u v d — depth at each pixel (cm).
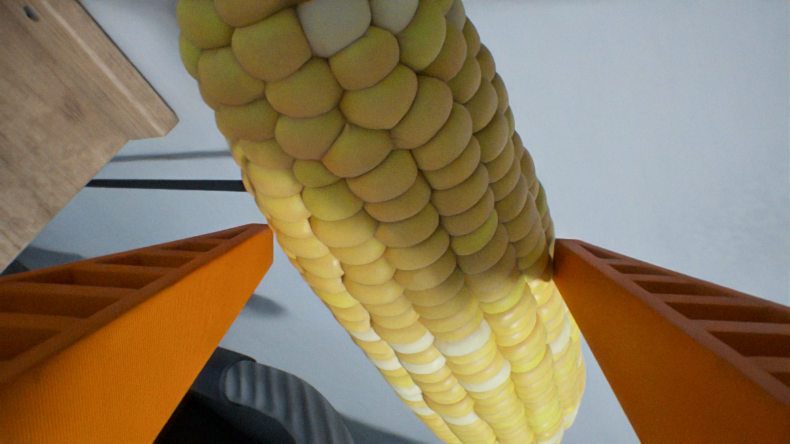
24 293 5.8
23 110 29.4
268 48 5.7
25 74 29.4
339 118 6.5
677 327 5.5
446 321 9.0
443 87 6.7
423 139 6.7
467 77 7.0
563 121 19.6
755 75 15.2
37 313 5.8
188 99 30.4
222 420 136.7
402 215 7.2
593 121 19.0
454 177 7.2
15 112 29.2
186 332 6.7
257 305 52.8
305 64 6.1
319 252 8.2
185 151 35.4
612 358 7.1
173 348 6.3
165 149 36.6
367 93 6.2
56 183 30.8
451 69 6.7
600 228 22.8
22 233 29.7
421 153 6.9
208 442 142.2
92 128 32.0
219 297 7.8
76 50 28.2
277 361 65.8
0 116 28.7
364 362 50.6
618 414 34.6
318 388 66.4
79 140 31.5
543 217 10.1
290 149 6.5
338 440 35.0
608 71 17.3
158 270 6.9
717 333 5.5
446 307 8.7
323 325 48.2
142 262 7.7
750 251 19.9
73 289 5.9
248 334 62.7
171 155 36.8
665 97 17.0
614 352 7.1
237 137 7.4
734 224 19.4
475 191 7.5
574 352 13.1
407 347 9.7
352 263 7.9
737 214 19.0
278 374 41.1
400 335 9.3
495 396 11.5
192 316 6.9
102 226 57.8
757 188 17.9
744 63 15.1
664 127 17.8
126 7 26.7
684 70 16.1
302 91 6.1
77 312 5.8
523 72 18.8
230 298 8.3
